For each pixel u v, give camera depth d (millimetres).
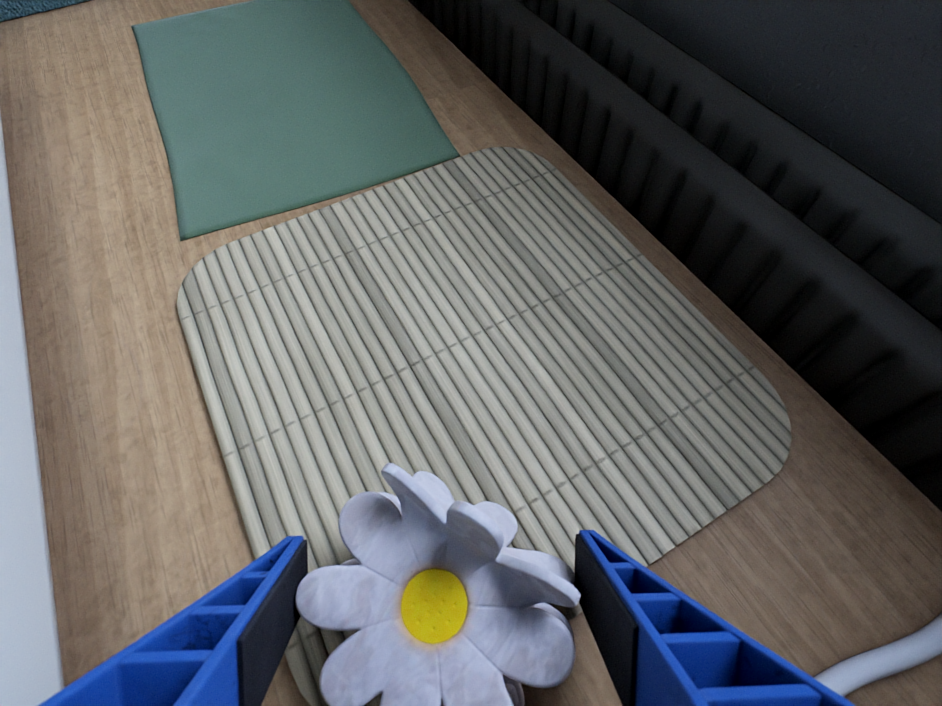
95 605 134
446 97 258
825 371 281
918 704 123
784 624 132
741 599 135
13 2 297
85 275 195
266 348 175
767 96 371
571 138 397
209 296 187
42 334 181
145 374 172
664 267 197
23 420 145
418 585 111
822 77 332
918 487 262
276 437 157
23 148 237
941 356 231
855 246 299
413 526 117
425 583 111
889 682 125
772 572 138
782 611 133
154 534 144
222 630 91
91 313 186
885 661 122
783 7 335
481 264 195
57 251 202
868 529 144
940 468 253
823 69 330
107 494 150
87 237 206
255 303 185
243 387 167
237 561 140
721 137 356
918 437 250
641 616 90
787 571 138
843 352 266
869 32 299
